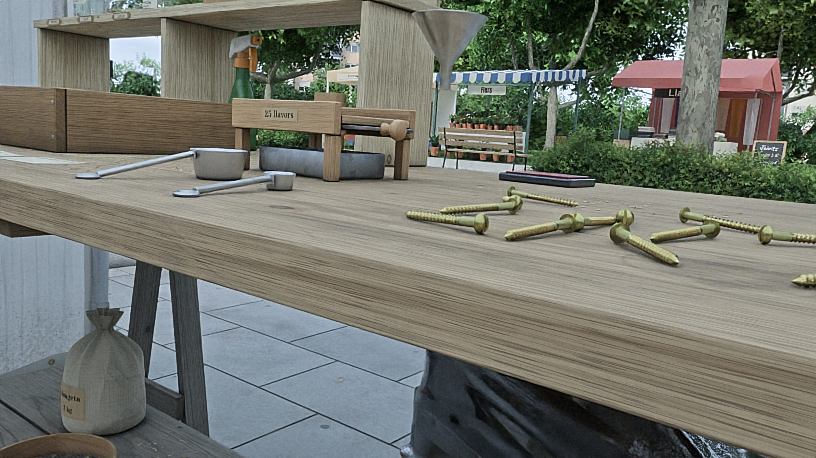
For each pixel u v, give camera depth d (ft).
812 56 93.546
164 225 1.300
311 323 10.264
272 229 1.189
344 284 1.010
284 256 1.090
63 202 1.548
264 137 19.373
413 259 0.993
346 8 3.591
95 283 7.569
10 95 3.116
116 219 1.409
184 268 1.268
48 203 1.594
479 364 0.870
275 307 11.027
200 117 3.419
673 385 0.717
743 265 1.133
